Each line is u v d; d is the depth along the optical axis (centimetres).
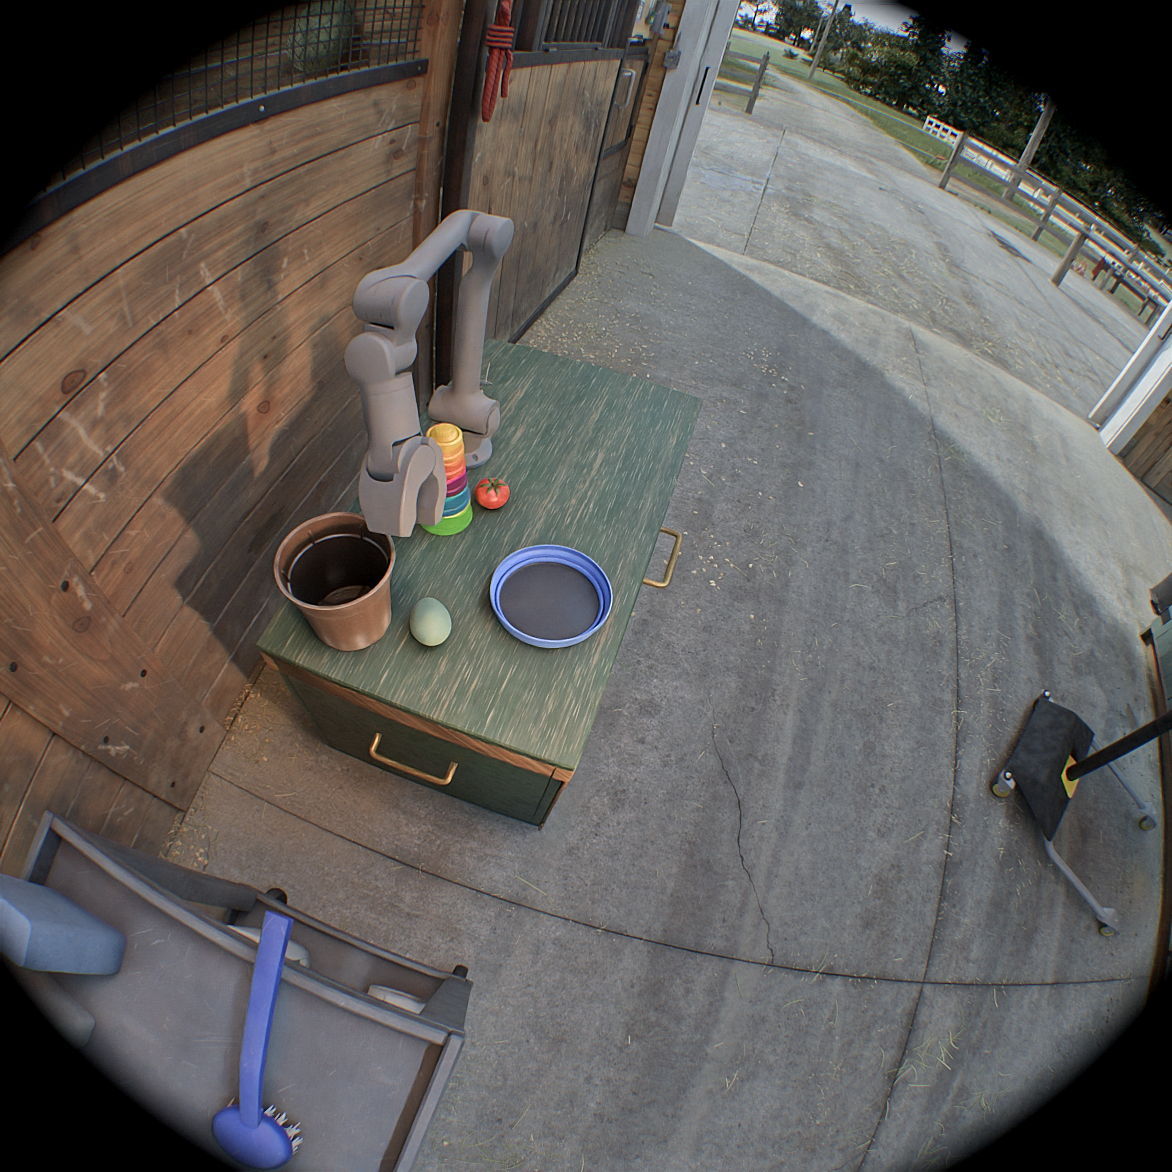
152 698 94.5
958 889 132.0
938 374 278.2
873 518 201.6
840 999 113.6
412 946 110.0
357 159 88.4
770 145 578.2
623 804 135.6
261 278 84.4
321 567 86.1
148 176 47.9
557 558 100.3
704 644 162.4
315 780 126.2
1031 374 321.3
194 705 110.2
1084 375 363.1
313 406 122.0
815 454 214.8
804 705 156.9
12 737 59.4
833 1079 100.8
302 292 97.9
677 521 184.4
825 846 135.9
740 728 150.6
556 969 112.3
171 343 71.5
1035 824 145.1
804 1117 94.5
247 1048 32.0
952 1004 112.7
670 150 257.1
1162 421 251.3
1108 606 206.3
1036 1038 104.5
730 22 188.8
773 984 115.1
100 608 74.6
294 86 60.8
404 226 119.5
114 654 80.6
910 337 296.8
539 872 124.1
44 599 61.2
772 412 224.3
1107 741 166.4
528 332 228.6
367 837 121.6
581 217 220.5
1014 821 145.1
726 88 725.0
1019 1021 108.5
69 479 61.8
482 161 119.7
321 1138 32.6
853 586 182.5
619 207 292.5
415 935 111.5
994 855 138.4
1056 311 458.1
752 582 176.4
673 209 302.7
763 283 293.8
